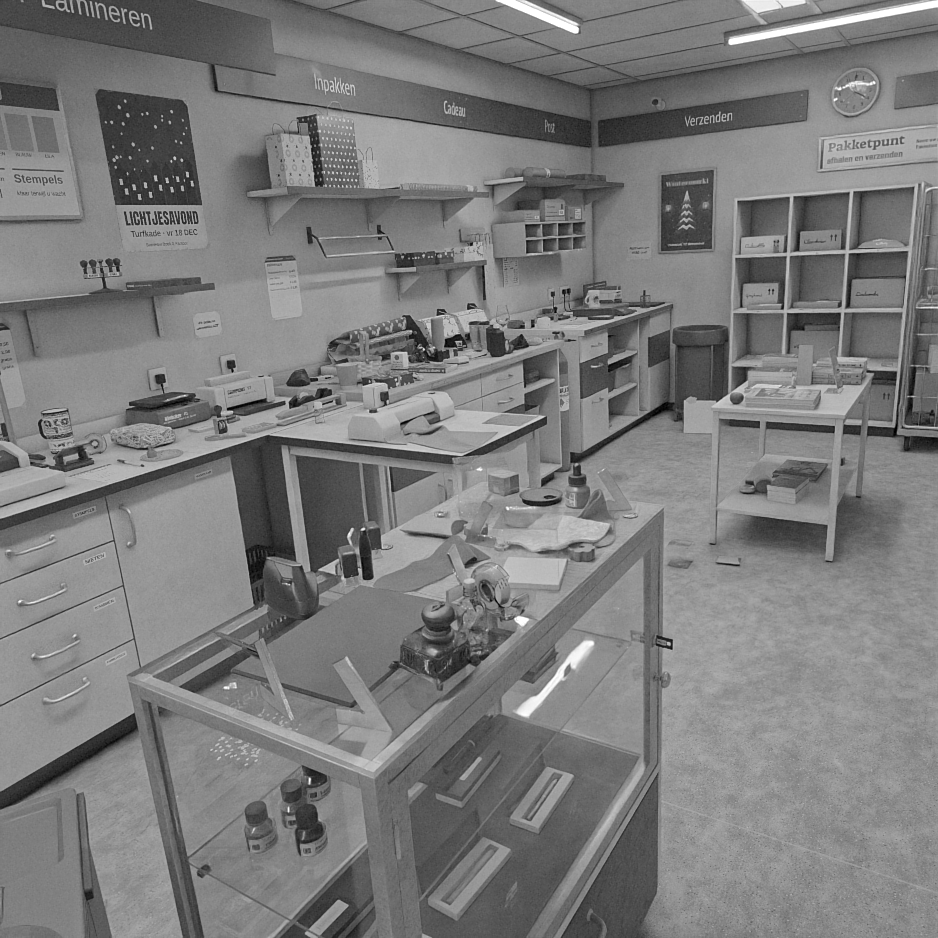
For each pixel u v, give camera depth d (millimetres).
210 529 2770
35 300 2582
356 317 4289
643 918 1701
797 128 5702
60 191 2839
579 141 6305
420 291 4754
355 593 1208
